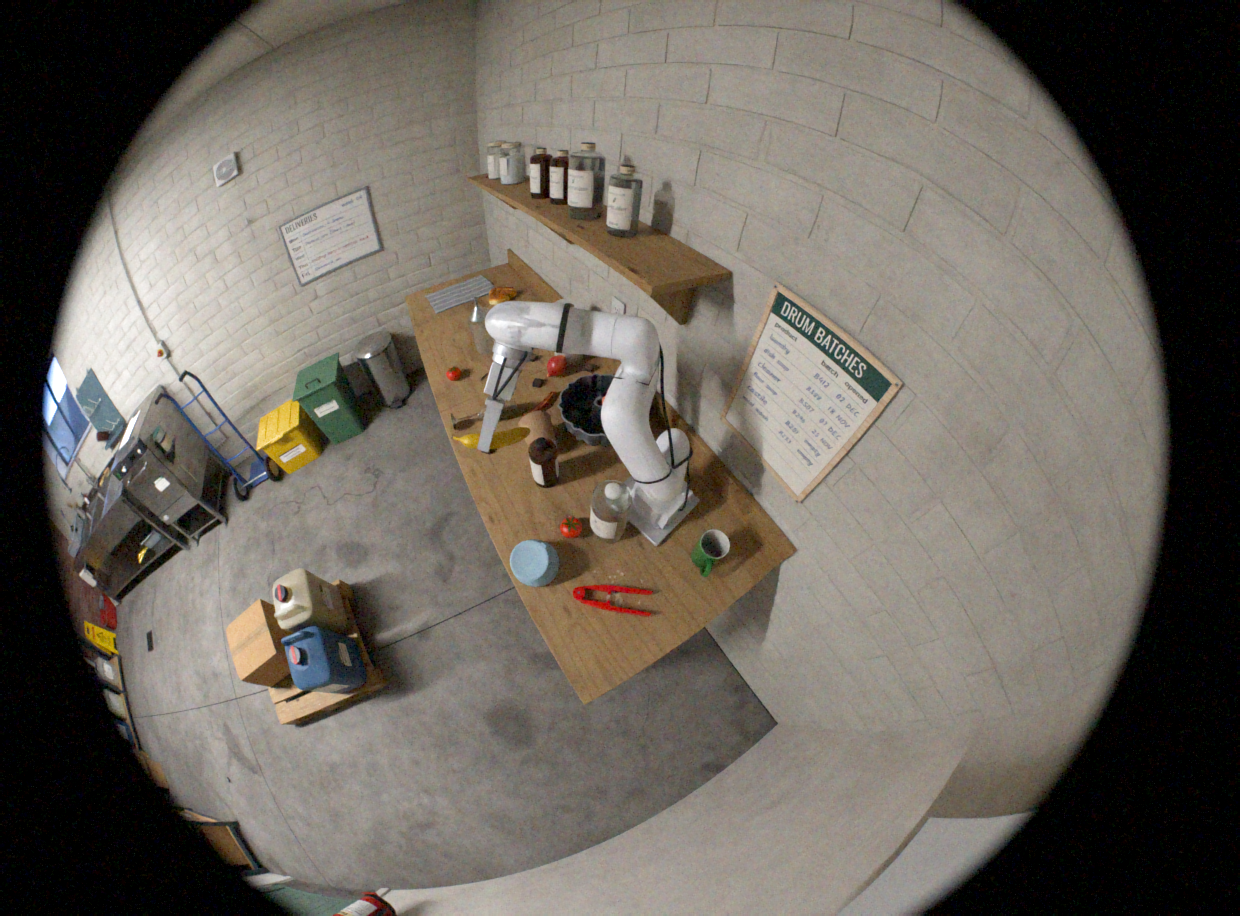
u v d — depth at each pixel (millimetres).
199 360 1158
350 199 1317
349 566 1562
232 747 585
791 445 706
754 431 795
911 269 339
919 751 395
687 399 1000
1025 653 215
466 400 1167
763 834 507
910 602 513
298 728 915
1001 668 267
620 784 1067
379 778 897
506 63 870
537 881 602
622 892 448
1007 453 280
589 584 829
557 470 953
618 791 1043
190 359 1089
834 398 563
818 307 528
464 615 1510
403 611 1473
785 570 883
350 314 1851
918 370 398
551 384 1231
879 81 186
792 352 609
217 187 618
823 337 533
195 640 911
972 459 347
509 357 614
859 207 364
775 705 1191
